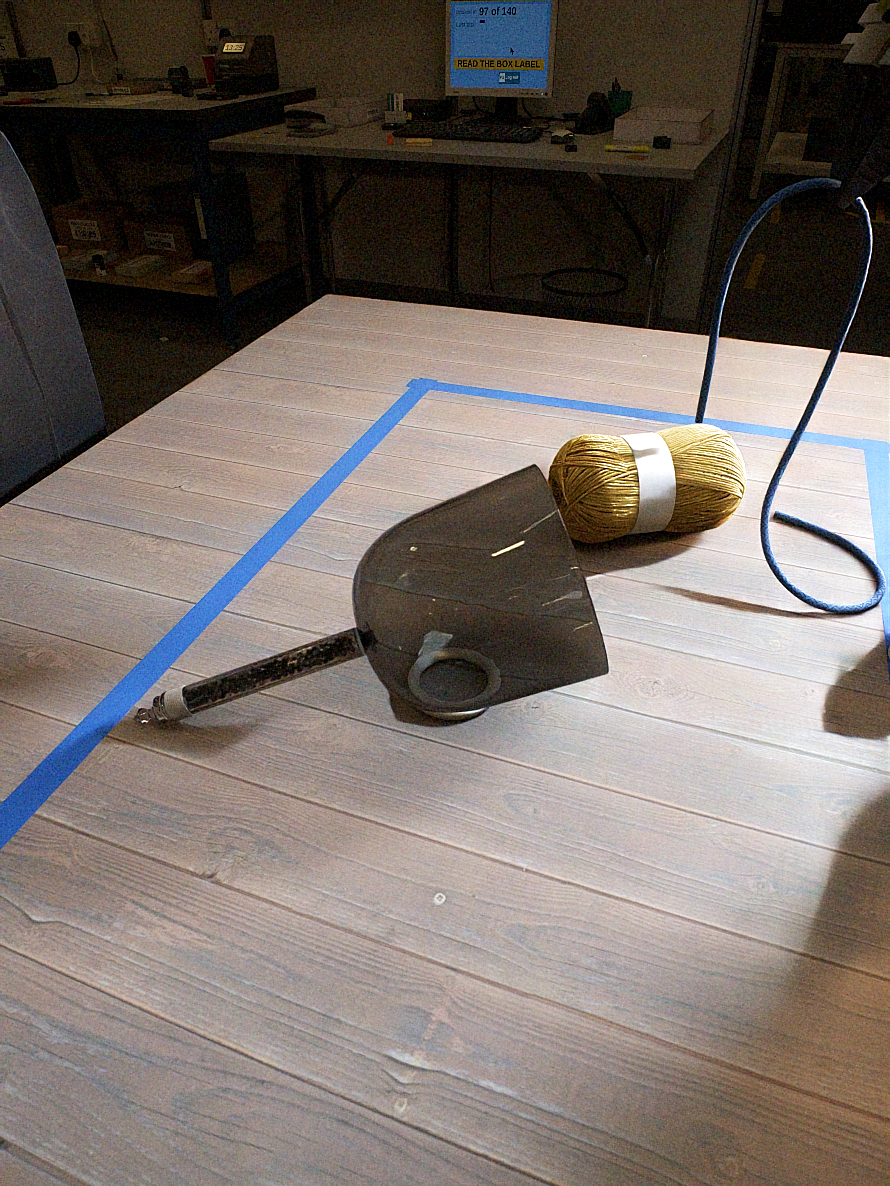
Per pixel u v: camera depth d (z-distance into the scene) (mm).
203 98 2667
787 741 397
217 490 601
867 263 442
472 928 320
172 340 3049
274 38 2956
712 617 475
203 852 349
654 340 846
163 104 2590
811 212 4715
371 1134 261
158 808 368
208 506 583
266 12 2911
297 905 329
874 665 440
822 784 375
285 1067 278
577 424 685
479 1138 260
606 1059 279
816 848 347
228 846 352
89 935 318
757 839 351
